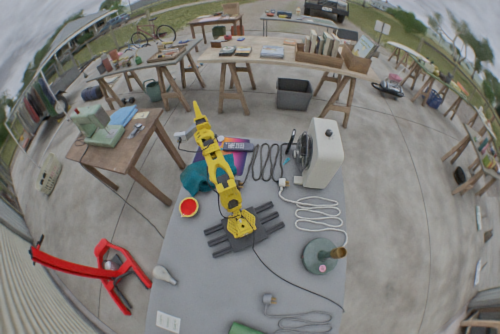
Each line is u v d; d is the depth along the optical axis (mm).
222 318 455
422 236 1166
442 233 1119
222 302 489
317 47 1367
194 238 618
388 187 1500
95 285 965
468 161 1617
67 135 2144
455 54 9920
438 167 1596
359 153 1742
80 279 949
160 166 1703
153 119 1057
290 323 440
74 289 847
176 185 1580
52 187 1493
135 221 1373
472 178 984
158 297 481
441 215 1237
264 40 1702
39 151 2018
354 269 1121
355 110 2144
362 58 1197
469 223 1036
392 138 1867
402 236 1210
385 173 1592
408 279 967
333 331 401
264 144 859
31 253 235
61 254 1036
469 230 979
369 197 1458
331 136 570
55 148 1990
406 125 2018
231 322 448
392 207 1380
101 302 878
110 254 1174
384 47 4205
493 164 591
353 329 828
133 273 1081
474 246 785
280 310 470
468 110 2811
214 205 693
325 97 2286
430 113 2258
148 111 1111
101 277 810
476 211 1056
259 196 712
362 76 1293
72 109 2665
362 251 1195
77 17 19441
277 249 594
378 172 1602
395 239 1207
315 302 477
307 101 1952
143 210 1436
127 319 850
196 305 478
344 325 866
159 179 1618
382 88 2237
